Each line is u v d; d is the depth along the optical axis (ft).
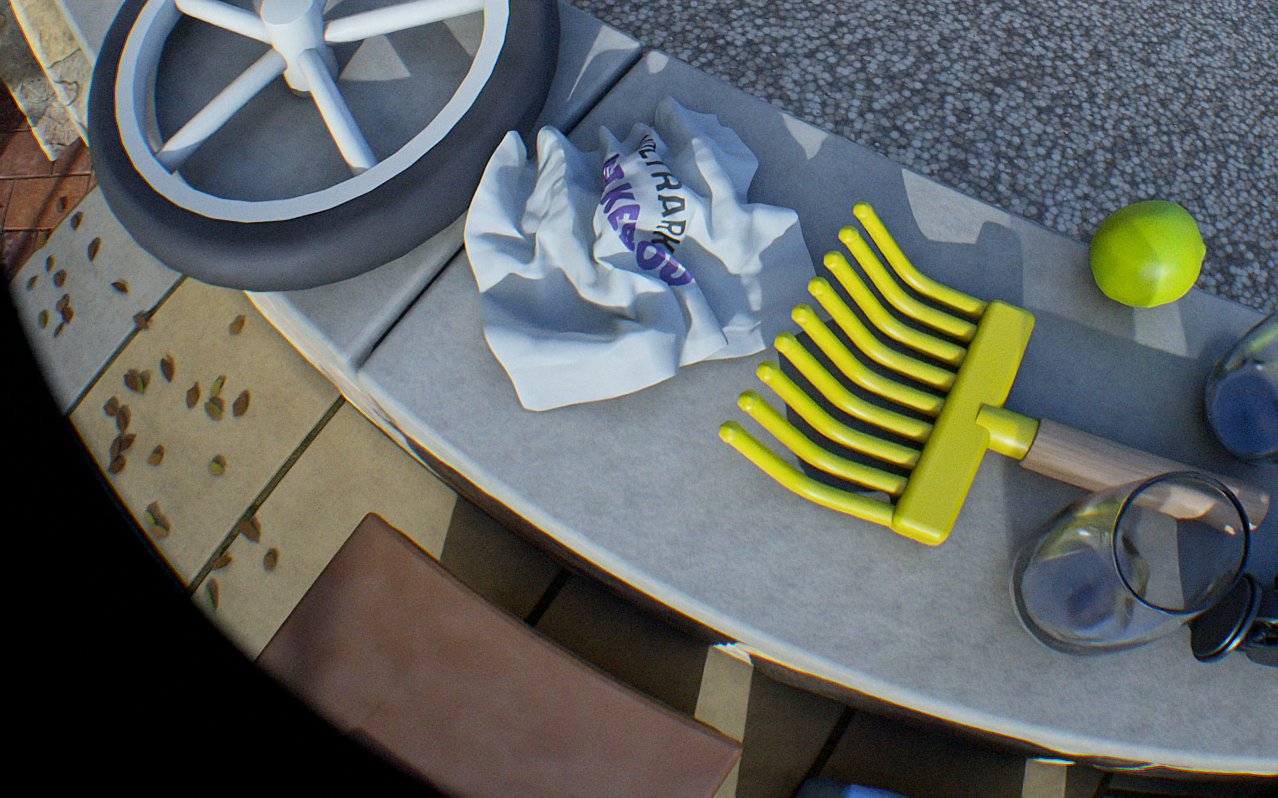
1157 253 1.399
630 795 1.160
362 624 1.332
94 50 1.414
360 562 1.482
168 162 1.158
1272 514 1.158
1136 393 1.368
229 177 1.315
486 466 1.060
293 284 1.090
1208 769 1.408
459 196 1.305
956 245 1.592
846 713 2.396
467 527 2.724
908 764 2.192
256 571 2.112
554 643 1.533
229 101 1.310
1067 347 1.437
